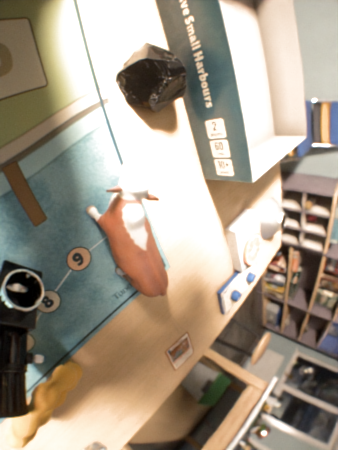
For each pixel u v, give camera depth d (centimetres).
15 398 7.1
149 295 17.5
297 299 260.6
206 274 35.9
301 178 163.5
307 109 111.0
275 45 28.0
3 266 10.3
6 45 5.6
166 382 34.3
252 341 367.0
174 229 26.6
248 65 28.2
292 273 235.0
